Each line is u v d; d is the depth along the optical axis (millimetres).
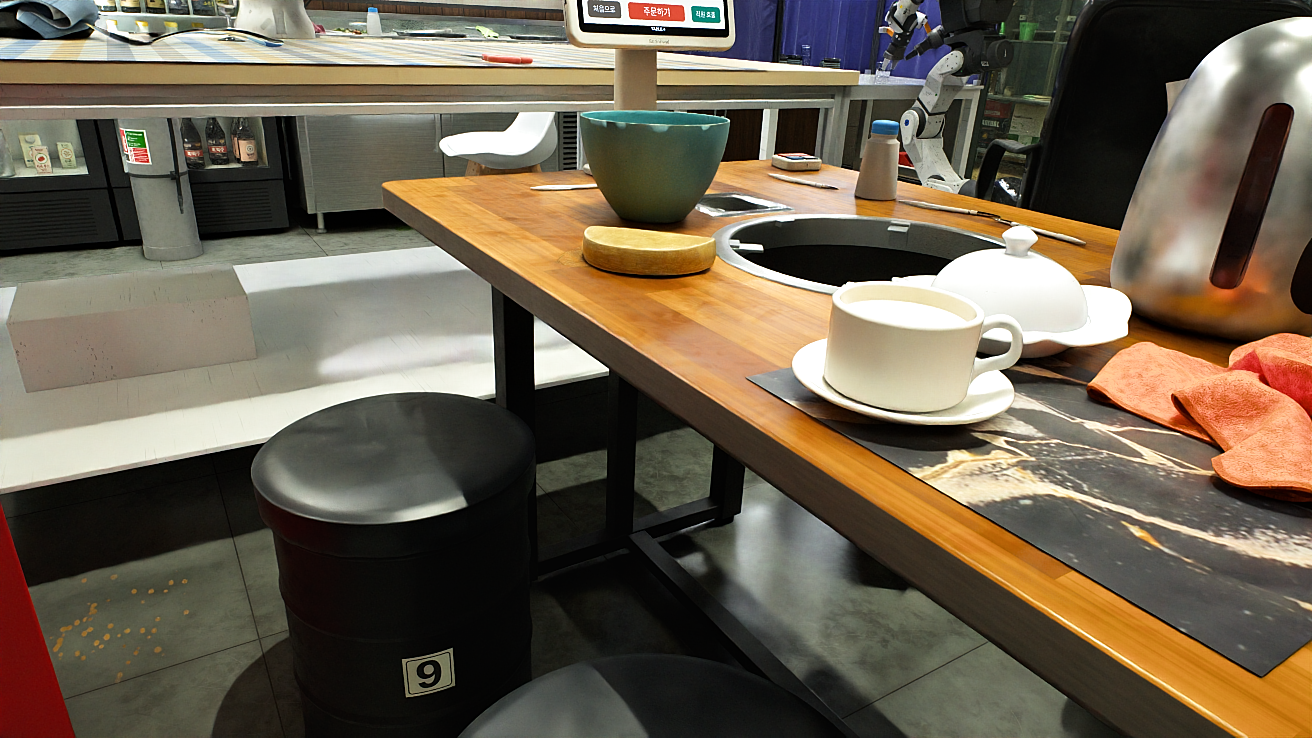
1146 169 715
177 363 1713
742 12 3768
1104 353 649
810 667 1324
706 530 1672
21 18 1537
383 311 2112
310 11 3989
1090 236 1042
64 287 1735
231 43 1759
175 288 1760
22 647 682
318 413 1104
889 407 507
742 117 4875
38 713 707
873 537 434
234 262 3273
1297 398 493
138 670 1258
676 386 577
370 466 980
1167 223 682
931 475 455
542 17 4628
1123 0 1864
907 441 492
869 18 4929
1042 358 630
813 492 470
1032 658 362
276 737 1153
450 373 1765
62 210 3247
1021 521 415
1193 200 662
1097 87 1973
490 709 656
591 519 1691
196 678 1248
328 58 1379
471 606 997
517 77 1417
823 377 552
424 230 1023
